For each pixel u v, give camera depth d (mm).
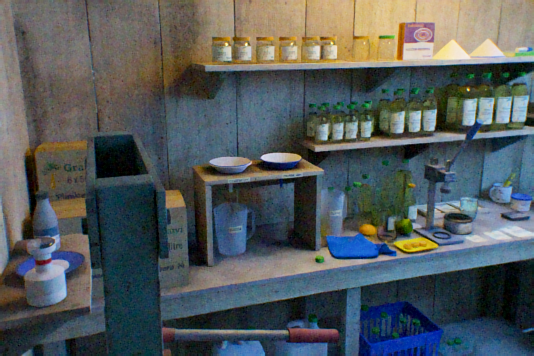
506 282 2951
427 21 2466
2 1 1716
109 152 1000
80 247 1475
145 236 676
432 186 2254
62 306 1152
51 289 1150
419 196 2689
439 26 2494
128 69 2073
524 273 3056
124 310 691
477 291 2972
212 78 2075
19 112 1830
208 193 1903
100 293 1750
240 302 1872
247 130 2295
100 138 989
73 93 2027
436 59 2262
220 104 2228
